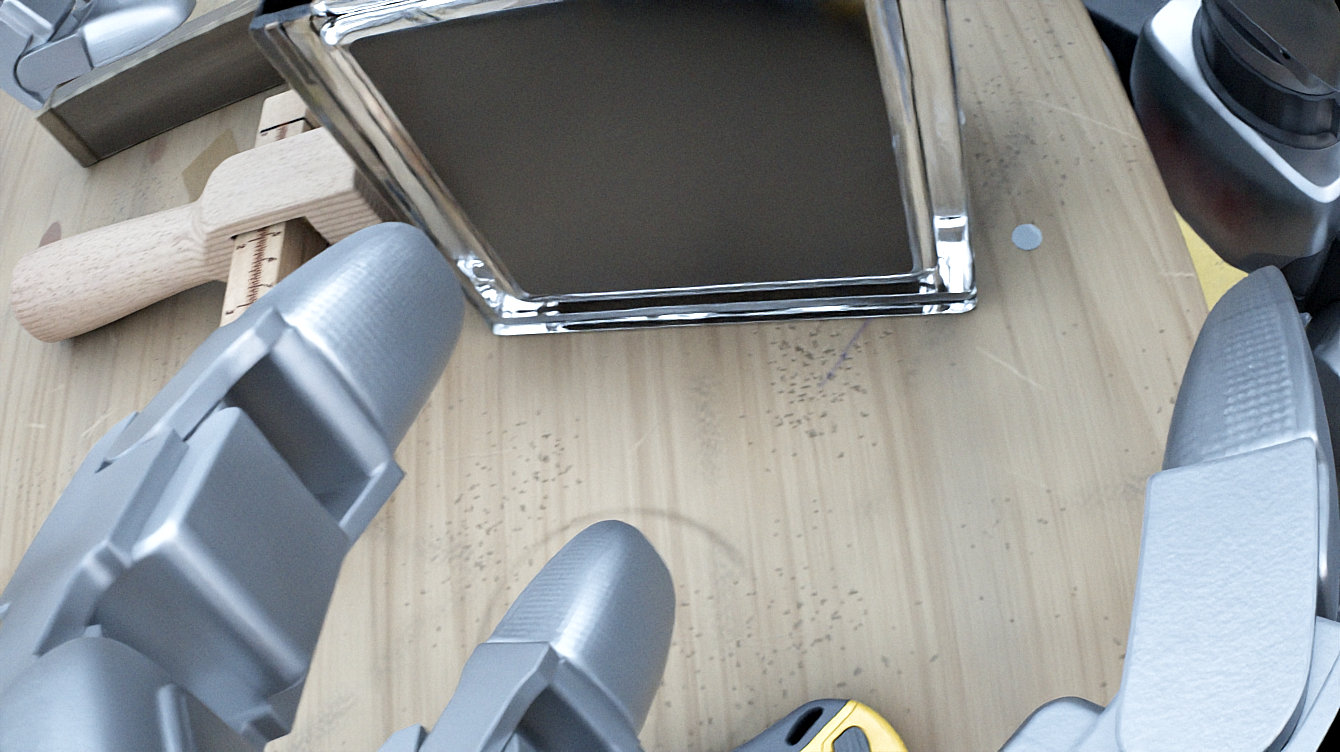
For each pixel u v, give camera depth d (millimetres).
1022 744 63
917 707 261
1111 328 290
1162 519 66
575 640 149
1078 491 273
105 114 439
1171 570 62
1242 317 79
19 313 385
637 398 325
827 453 300
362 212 347
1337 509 64
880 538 284
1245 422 69
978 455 286
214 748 66
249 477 103
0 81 278
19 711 62
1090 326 292
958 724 256
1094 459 275
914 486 288
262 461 107
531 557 312
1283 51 335
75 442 388
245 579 95
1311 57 292
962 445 289
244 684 96
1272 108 367
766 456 305
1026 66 338
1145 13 478
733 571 293
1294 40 296
